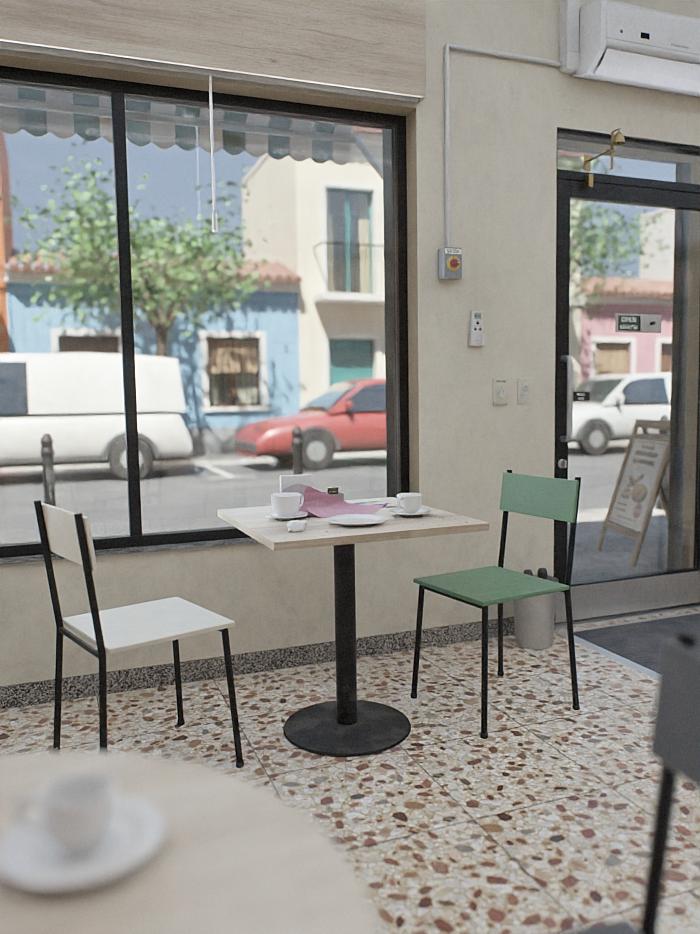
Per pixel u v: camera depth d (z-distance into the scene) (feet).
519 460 11.778
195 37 9.346
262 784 7.486
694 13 12.292
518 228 11.449
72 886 2.024
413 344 11.156
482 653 8.402
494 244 11.325
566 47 11.292
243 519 8.358
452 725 8.753
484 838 6.516
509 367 11.583
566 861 6.176
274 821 2.403
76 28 8.866
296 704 9.421
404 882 5.944
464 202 11.095
